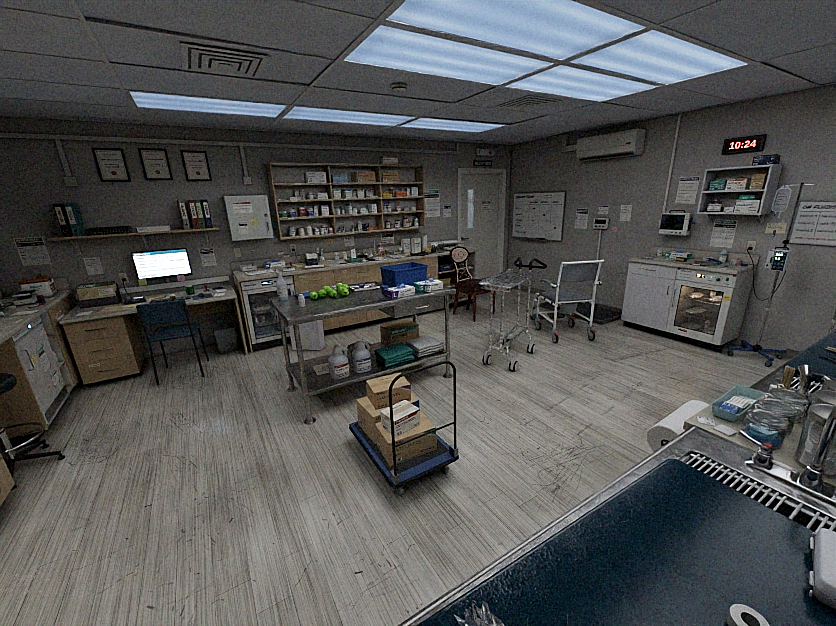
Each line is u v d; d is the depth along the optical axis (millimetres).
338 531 1977
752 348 3795
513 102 3461
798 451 1083
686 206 4309
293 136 4575
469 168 6024
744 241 3913
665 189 4465
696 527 861
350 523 2023
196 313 4482
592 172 5220
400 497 2187
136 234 3802
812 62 2670
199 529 2018
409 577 1724
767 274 3803
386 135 5021
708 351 3999
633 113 4163
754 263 3858
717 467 1093
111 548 1924
